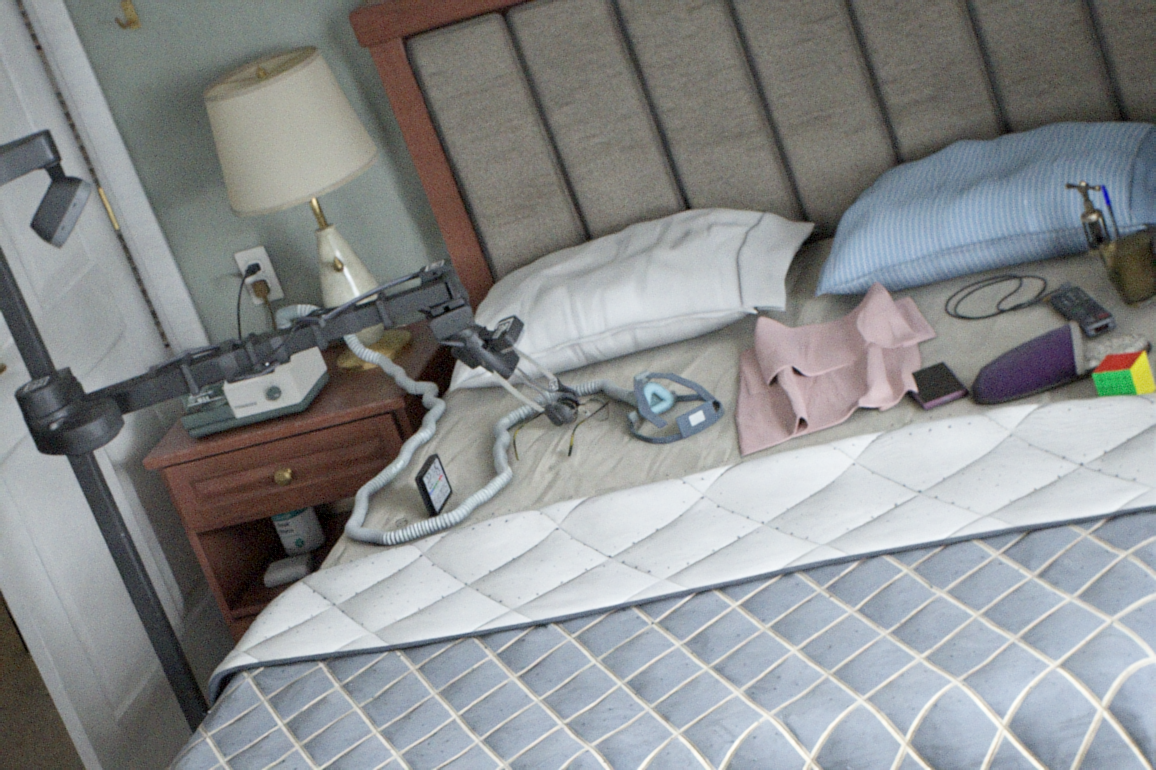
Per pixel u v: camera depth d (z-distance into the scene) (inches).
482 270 227.28
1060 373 174.35
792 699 151.01
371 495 201.27
